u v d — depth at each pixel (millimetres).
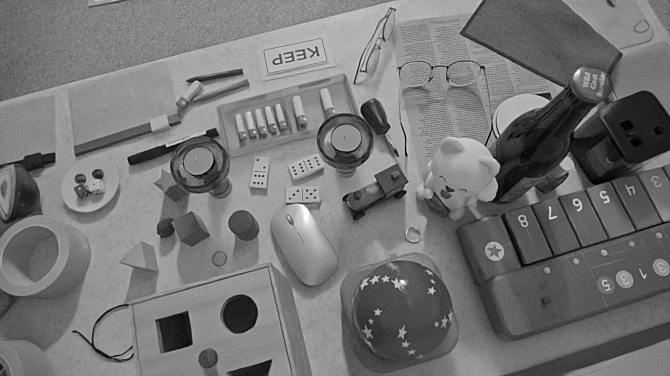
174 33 1611
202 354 391
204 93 660
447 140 465
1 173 572
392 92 649
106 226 594
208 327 416
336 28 692
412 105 641
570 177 595
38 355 518
